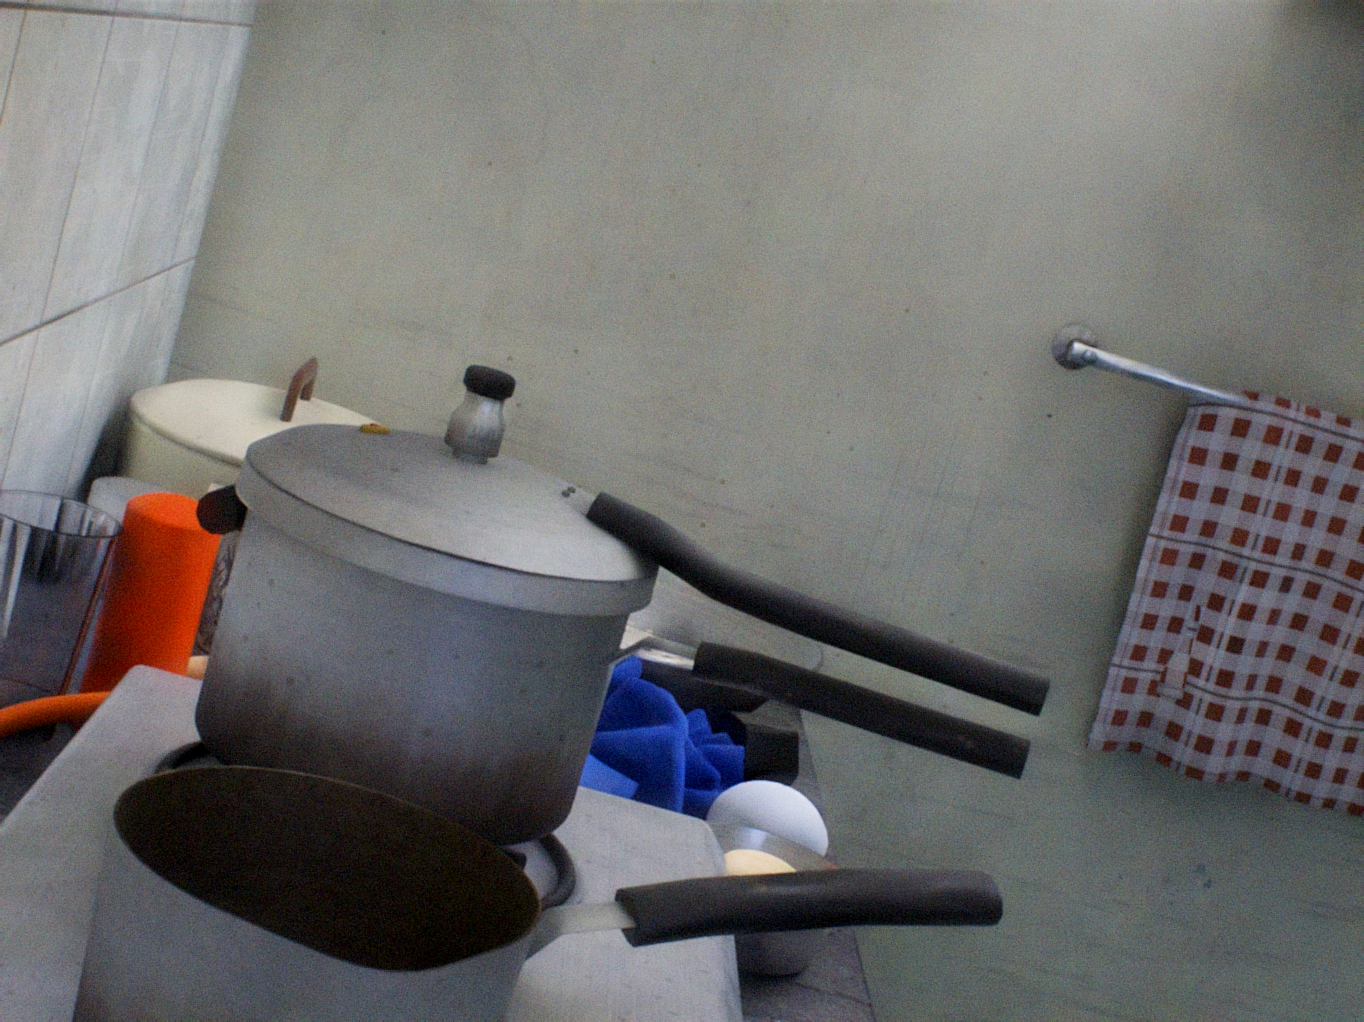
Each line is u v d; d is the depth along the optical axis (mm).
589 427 1941
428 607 910
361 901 745
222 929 615
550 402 1936
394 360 1925
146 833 700
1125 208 1914
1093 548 1975
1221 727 1917
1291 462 1882
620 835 1121
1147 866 2037
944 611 1983
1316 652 1923
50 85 1267
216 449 1648
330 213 1898
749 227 1909
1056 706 2004
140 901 630
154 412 1689
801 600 963
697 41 1876
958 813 2022
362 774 924
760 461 1951
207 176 1848
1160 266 1925
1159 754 1947
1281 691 1938
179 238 1801
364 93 1878
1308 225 1921
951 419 1948
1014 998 2061
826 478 1956
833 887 737
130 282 1654
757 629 1867
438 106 1882
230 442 1656
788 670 969
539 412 1937
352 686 919
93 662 1306
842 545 1968
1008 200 1910
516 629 923
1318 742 1932
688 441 1946
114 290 1604
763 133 1893
